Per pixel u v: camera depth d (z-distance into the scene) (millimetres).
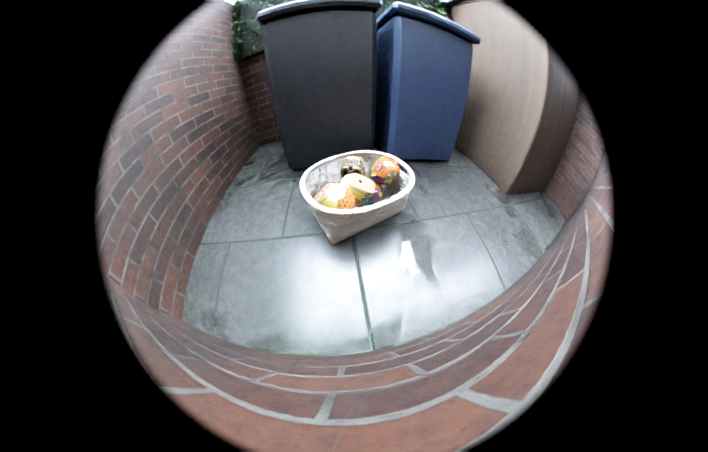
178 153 363
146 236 182
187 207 470
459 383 51
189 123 385
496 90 512
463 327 248
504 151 687
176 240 372
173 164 342
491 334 116
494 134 731
